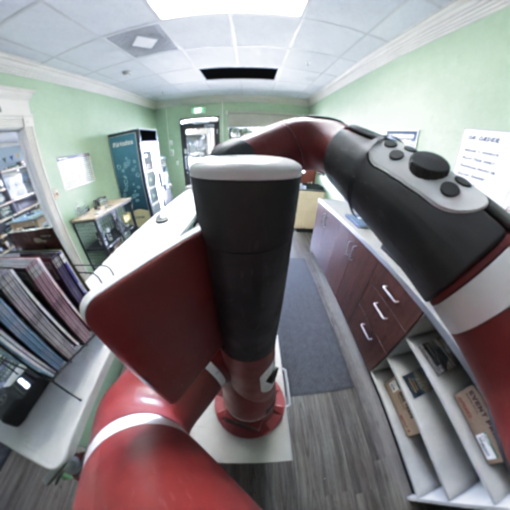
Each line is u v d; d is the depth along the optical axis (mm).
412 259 109
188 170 4251
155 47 1147
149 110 3095
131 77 1686
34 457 128
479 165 619
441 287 88
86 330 317
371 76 1366
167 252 109
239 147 214
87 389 271
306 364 1399
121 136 2137
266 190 100
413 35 673
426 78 783
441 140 846
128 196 2696
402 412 847
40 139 1077
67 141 1430
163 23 823
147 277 96
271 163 96
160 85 2217
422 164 94
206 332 168
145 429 94
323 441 893
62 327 255
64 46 675
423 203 96
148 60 1369
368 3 559
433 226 90
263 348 201
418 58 769
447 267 83
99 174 2118
